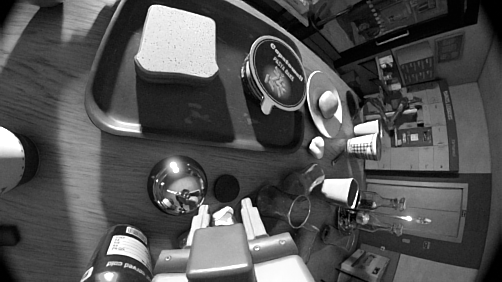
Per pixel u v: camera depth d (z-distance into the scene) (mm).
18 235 80
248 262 62
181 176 173
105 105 159
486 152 1234
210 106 241
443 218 1756
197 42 199
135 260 106
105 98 159
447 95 1683
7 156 59
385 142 2653
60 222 118
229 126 258
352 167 540
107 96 160
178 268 80
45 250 99
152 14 162
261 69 235
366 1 1198
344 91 539
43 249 97
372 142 432
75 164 138
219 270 59
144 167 188
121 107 171
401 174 2590
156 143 198
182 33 186
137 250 123
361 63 2219
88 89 134
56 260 105
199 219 146
